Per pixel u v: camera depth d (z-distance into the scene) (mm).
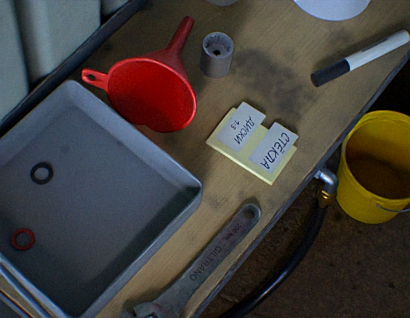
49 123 912
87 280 839
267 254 1920
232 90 954
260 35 991
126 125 883
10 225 858
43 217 865
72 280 838
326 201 1555
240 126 927
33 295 832
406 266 1935
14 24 786
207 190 898
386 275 1925
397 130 1930
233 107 945
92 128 914
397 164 2010
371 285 1907
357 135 1931
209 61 932
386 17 1019
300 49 987
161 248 865
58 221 864
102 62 956
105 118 909
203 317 1844
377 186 2014
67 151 900
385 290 1905
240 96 952
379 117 1900
